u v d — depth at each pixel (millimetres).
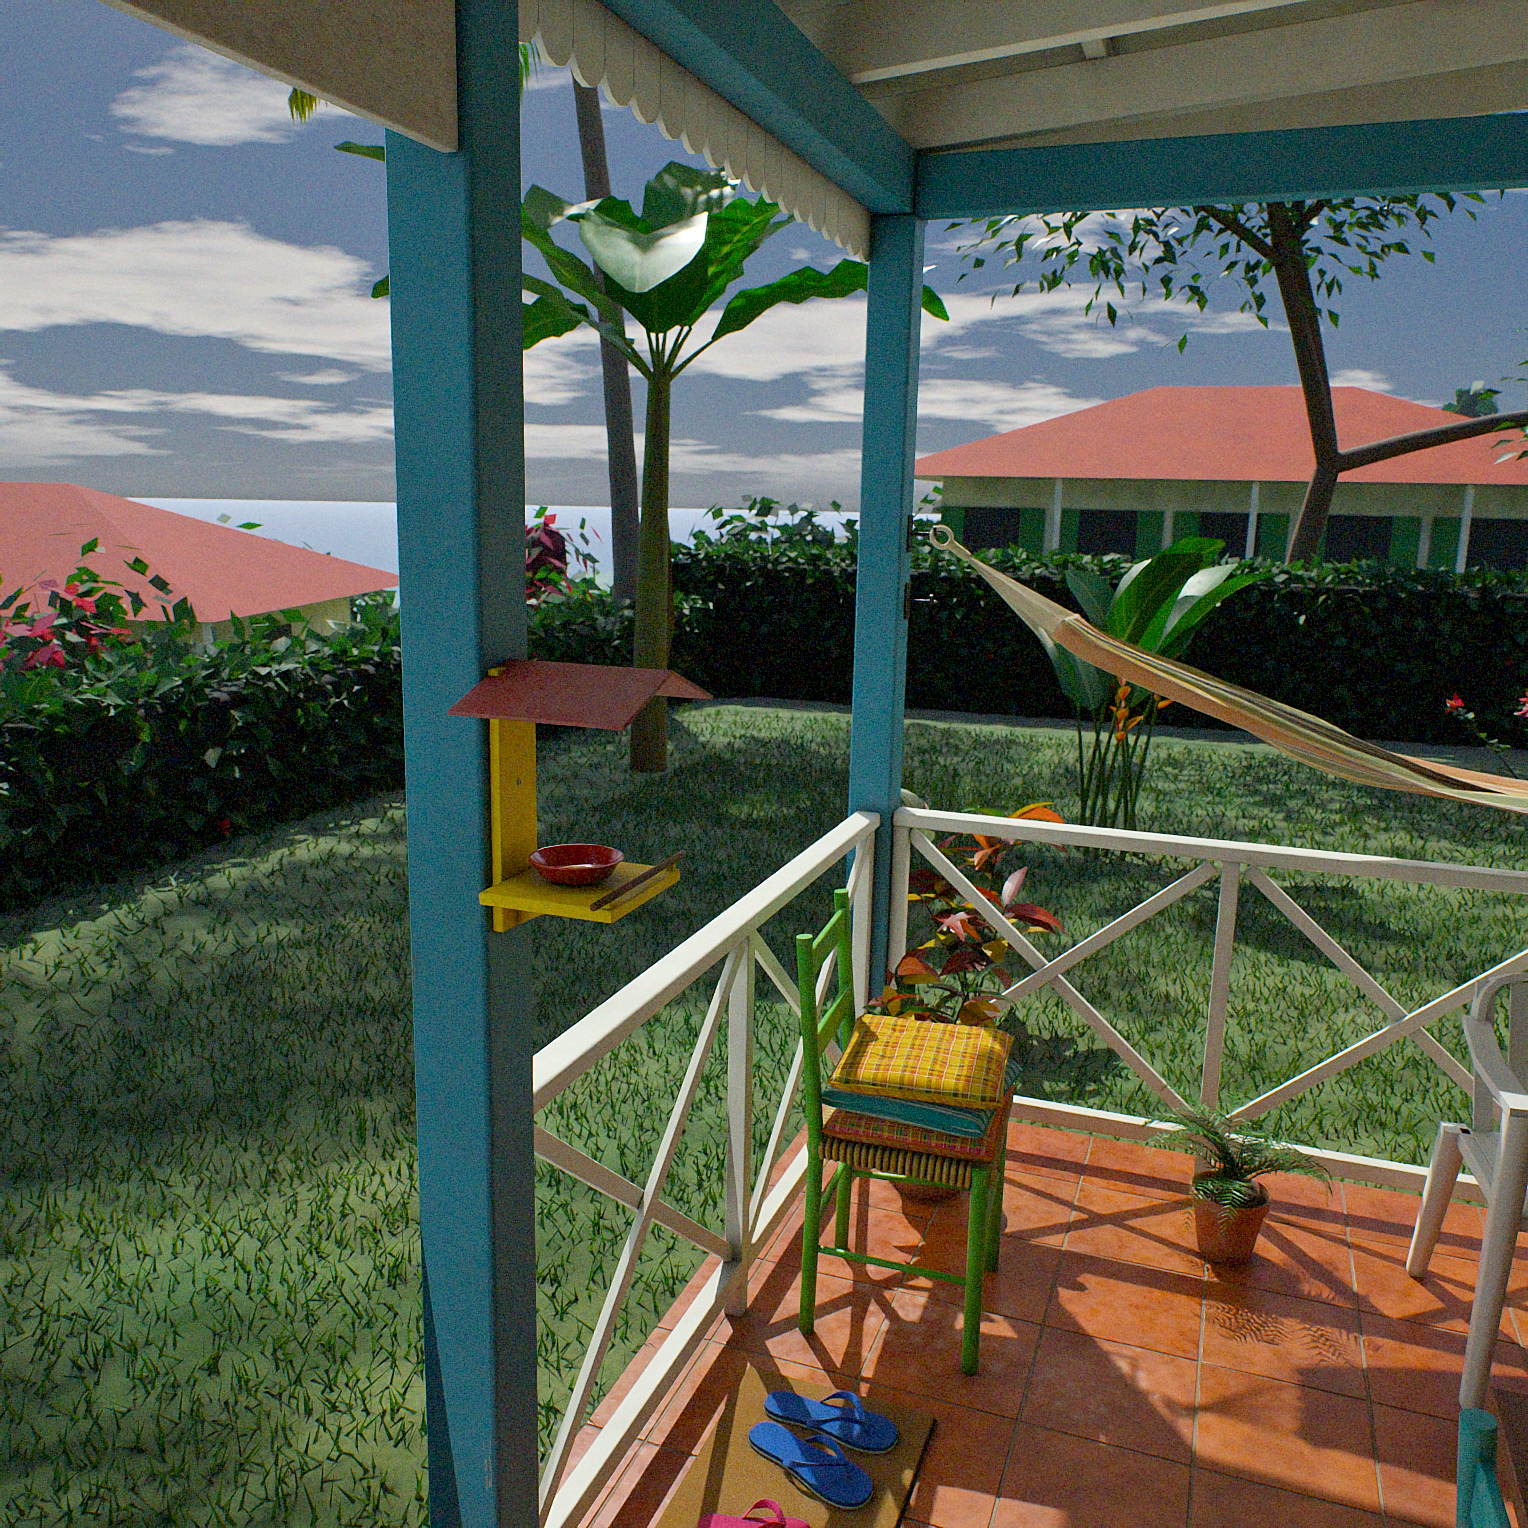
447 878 1667
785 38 2379
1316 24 2935
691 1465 2428
